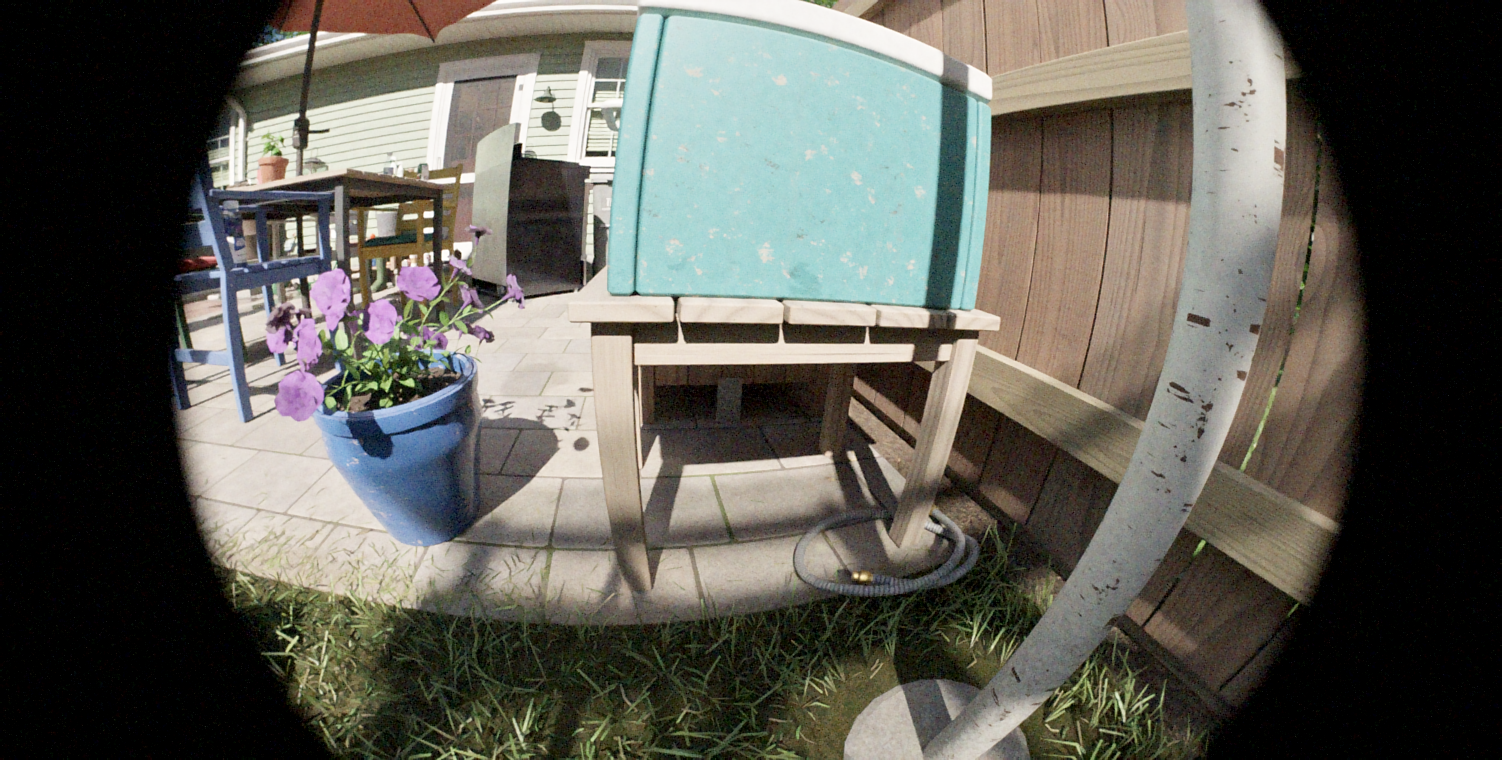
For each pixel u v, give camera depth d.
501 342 1.420
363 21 1.109
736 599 0.478
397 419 0.337
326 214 0.736
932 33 0.735
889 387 1.037
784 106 0.346
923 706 0.304
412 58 2.304
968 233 0.451
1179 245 0.320
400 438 0.346
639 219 0.347
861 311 0.413
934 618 0.442
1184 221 0.308
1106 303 0.447
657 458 0.811
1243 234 0.085
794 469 0.827
